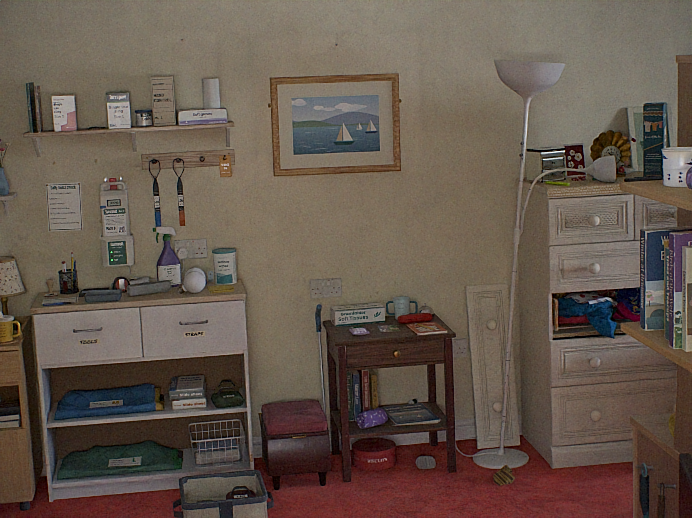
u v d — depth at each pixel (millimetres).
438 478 5324
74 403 5355
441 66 5549
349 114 5517
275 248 5574
